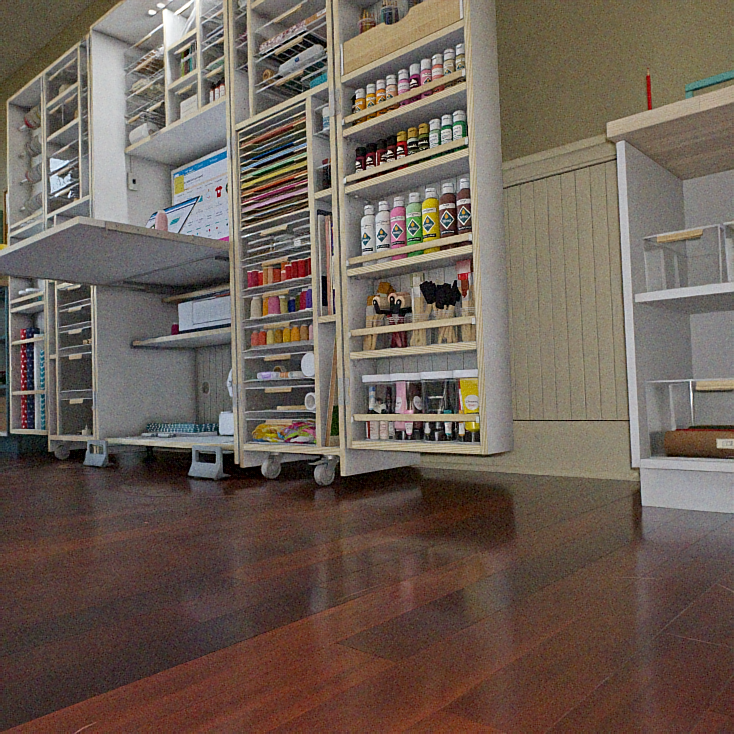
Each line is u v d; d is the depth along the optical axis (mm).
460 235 1541
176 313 3003
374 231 1750
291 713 538
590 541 1095
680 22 1719
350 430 1766
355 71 1766
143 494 1804
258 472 2230
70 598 872
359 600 824
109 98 2814
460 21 1544
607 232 1844
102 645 701
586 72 1887
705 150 1465
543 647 657
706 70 1677
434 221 1613
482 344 1496
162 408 2925
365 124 1741
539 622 727
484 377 1492
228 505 1575
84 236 1923
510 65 2049
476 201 1510
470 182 1521
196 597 859
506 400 1557
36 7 3928
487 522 1277
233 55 2122
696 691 553
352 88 1835
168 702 565
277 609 800
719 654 626
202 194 2817
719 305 1483
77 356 2850
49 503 1697
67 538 1255
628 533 1144
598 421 1842
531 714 524
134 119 2798
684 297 1322
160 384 2924
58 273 2465
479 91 1538
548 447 1940
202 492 1804
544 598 809
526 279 2007
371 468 1856
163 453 3127
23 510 1600
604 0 1853
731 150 1471
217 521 1378
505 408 1552
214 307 2489
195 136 2690
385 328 1690
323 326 1872
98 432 2703
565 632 695
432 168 1609
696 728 494
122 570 1007
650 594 811
